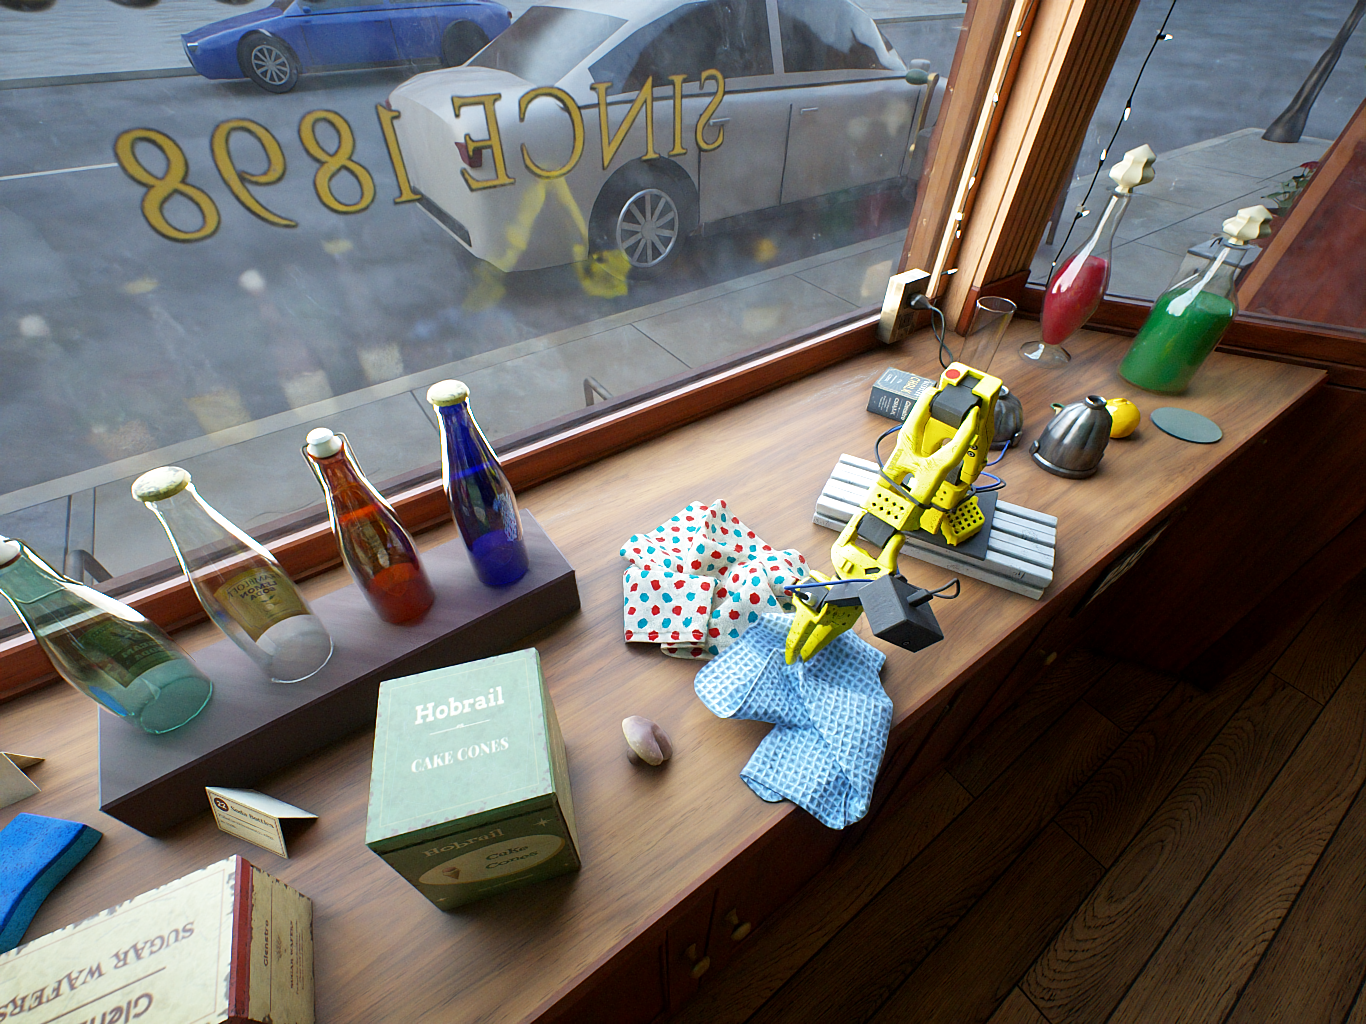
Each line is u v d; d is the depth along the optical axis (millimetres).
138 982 357
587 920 482
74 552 1159
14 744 586
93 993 354
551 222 3176
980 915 1286
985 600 719
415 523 783
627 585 700
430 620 610
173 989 355
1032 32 909
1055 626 1014
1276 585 1421
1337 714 1627
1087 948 1245
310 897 493
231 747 518
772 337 3176
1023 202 1062
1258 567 1411
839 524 792
